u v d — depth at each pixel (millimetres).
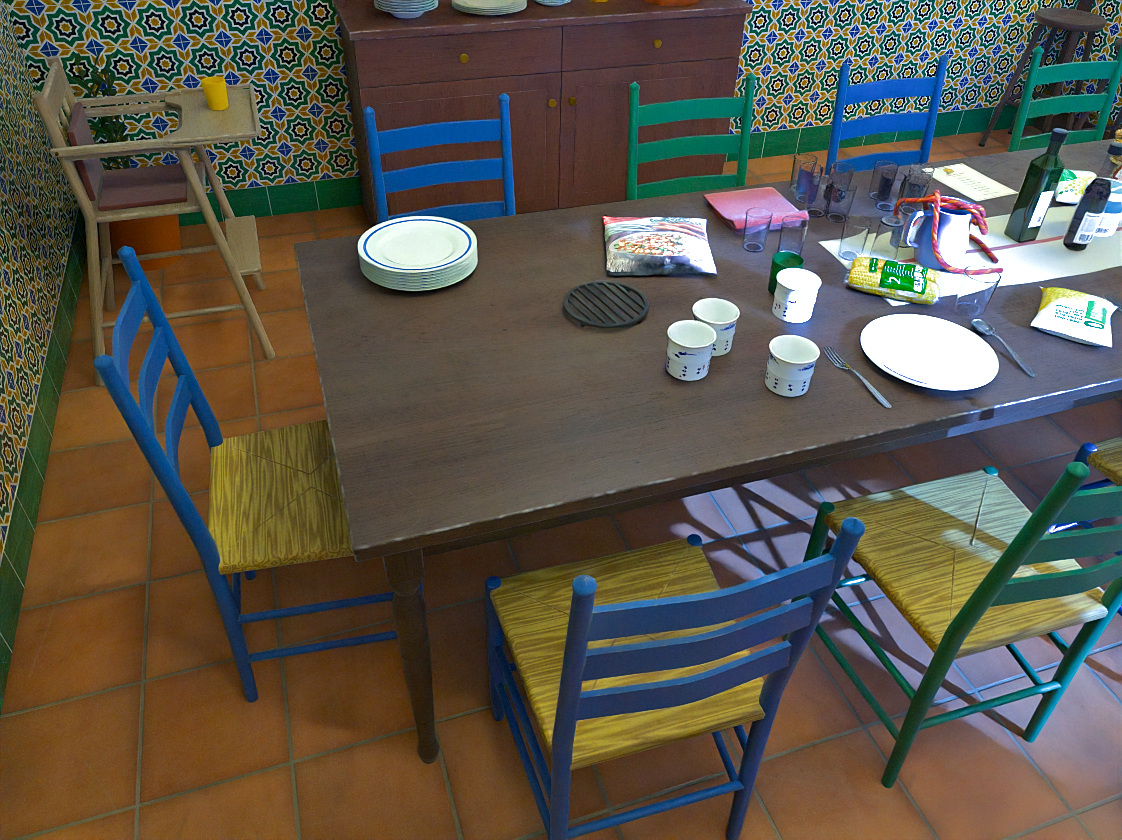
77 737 1841
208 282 3309
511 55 3221
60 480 2448
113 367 1341
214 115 2624
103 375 1337
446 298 1843
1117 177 2334
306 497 1788
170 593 2146
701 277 1939
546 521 1471
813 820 1741
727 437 1507
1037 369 1691
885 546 1721
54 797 1739
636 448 1478
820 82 4239
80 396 2746
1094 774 1833
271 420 2677
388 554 1315
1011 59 4525
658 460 1456
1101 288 1945
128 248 1599
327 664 1998
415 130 2276
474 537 1438
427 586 2183
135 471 2484
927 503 1819
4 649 1960
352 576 2202
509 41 3188
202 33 3252
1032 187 2030
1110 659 2062
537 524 1469
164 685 1944
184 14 3196
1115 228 2136
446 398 1573
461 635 2070
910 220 1942
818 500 2460
